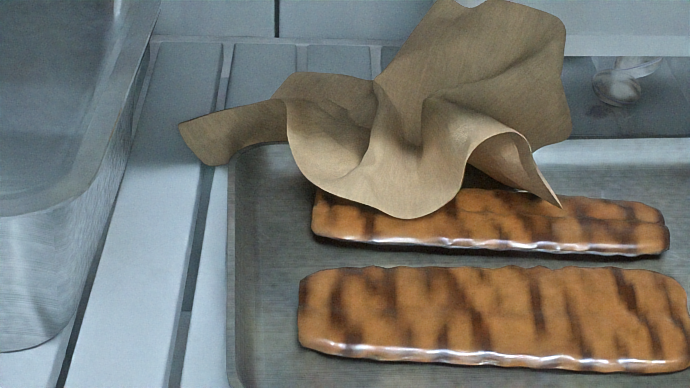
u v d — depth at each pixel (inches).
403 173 27.18
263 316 23.84
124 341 23.16
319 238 26.20
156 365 22.59
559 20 27.61
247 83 32.44
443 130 26.12
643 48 28.35
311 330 22.74
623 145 28.90
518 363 22.47
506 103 26.85
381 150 26.55
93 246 24.78
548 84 26.75
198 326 23.61
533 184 25.27
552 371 22.68
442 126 26.23
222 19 34.85
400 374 22.48
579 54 28.37
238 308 23.13
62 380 37.41
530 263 25.63
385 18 34.88
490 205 26.46
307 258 25.55
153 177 28.25
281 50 34.22
